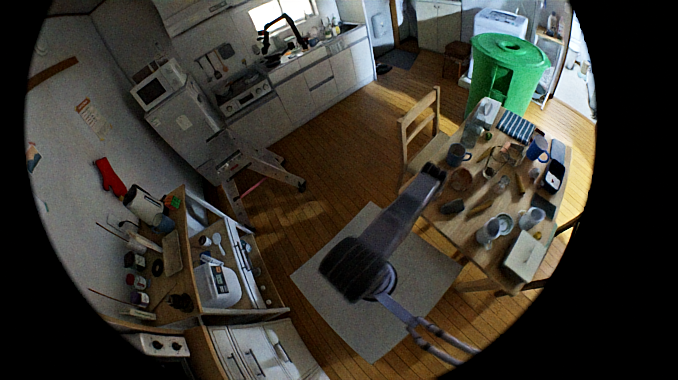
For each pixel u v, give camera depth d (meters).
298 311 0.975
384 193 1.472
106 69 1.193
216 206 1.878
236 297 0.740
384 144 1.835
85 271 0.310
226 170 1.204
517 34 1.142
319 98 2.355
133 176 1.046
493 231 0.472
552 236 0.408
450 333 0.555
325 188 1.687
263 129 2.162
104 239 0.534
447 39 2.427
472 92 1.396
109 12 1.141
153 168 1.346
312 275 0.777
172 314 0.424
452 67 2.369
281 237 1.450
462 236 0.540
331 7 2.369
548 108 1.266
